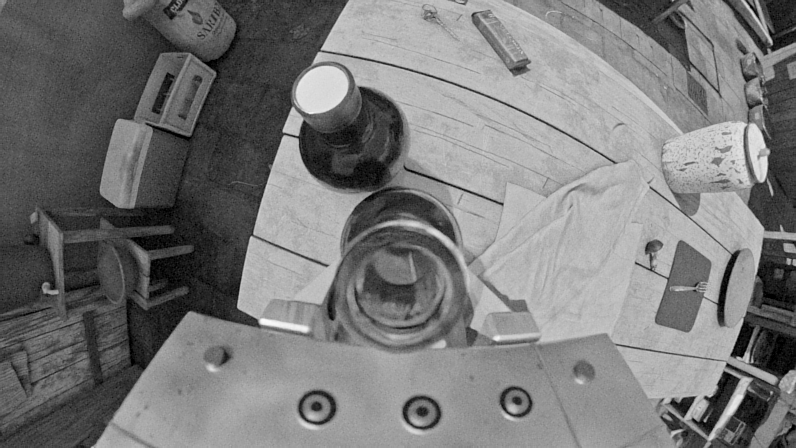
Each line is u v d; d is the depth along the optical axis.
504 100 0.315
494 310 0.080
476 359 0.052
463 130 0.318
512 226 0.319
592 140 0.313
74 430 0.440
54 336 0.528
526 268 0.310
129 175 0.726
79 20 0.372
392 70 0.317
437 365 0.051
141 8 0.467
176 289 1.002
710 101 0.948
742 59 0.860
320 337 0.073
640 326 0.320
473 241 0.323
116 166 0.705
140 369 1.100
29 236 0.377
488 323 0.071
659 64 0.962
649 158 0.310
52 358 0.497
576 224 0.305
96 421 0.572
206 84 1.001
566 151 0.315
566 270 0.317
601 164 0.314
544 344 0.055
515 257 0.308
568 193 0.310
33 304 0.422
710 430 0.612
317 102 0.102
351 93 0.101
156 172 0.882
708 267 0.307
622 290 0.318
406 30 0.314
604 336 0.055
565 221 0.298
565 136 0.314
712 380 0.319
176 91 0.828
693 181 0.247
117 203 0.710
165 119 0.833
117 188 0.708
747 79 0.878
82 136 0.613
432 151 0.320
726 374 0.719
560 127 0.314
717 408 0.668
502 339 0.065
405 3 0.312
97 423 0.568
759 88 0.749
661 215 0.313
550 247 0.311
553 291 0.319
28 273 0.317
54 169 0.510
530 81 0.313
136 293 0.763
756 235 0.300
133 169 0.739
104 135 0.737
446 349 0.055
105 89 0.647
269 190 0.326
